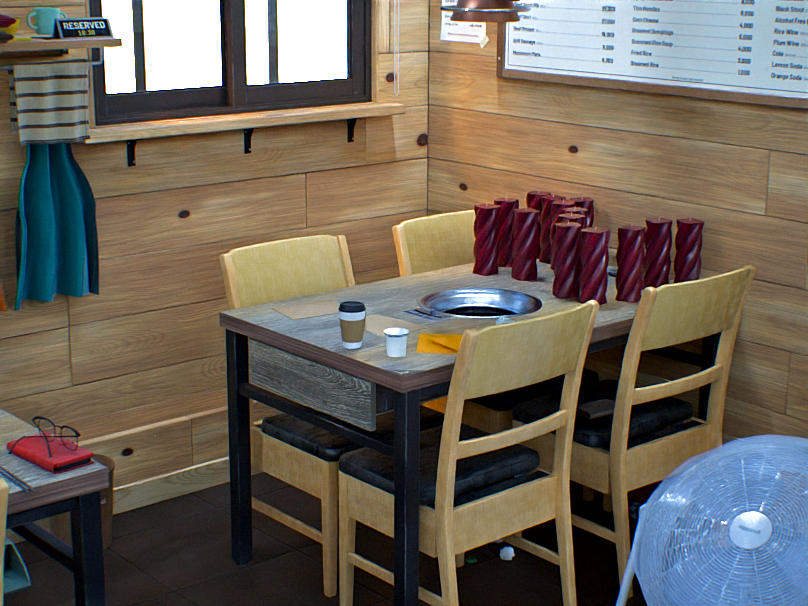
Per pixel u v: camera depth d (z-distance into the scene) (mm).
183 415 4347
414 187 4797
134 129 3964
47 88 3527
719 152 3885
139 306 4168
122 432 4197
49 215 3812
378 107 4534
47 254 3847
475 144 4621
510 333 3122
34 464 2603
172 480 4309
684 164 3984
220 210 4292
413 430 3206
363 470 3445
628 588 3433
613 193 4201
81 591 2625
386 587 3732
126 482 4216
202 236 4267
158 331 4228
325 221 4569
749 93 3750
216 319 4360
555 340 3238
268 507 3844
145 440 4232
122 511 4211
